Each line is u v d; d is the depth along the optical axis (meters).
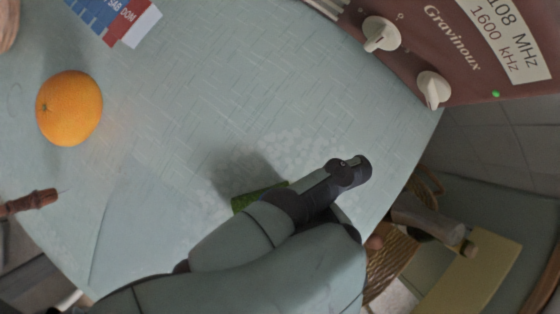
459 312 0.256
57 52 0.156
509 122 0.240
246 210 0.080
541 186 0.248
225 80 0.187
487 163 0.387
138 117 0.181
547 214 0.225
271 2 0.182
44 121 0.104
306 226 0.082
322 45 0.192
